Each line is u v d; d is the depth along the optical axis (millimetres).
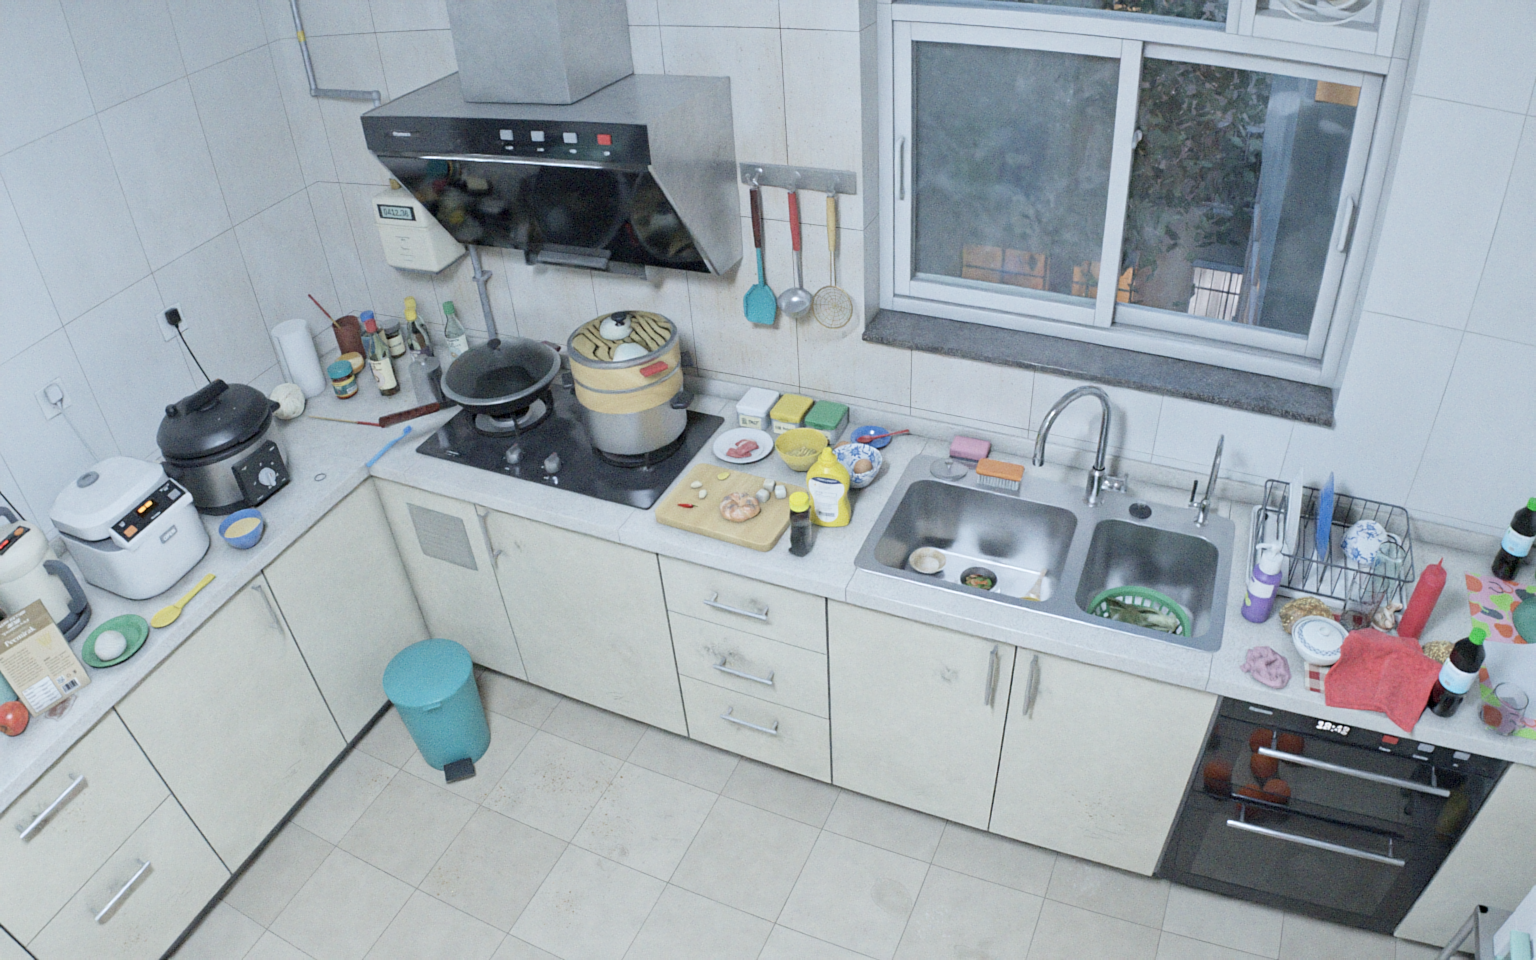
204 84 2445
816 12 2006
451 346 2883
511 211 2334
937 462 2403
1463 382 1846
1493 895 1840
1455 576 1967
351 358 2930
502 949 2323
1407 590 1949
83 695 1926
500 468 2498
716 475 2391
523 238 2457
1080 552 2123
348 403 2830
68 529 2077
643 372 2266
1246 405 2072
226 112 2536
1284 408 2044
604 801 2678
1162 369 2193
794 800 2650
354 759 2822
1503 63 1491
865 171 2200
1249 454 2165
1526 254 1650
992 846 2488
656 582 2377
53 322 2201
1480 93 1538
